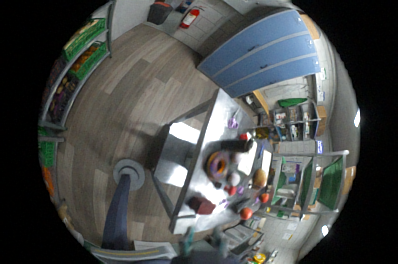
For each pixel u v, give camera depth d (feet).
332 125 2.828
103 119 2.321
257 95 5.651
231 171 1.362
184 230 0.782
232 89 5.235
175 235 3.251
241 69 3.741
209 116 1.223
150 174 2.928
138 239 2.178
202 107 1.703
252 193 1.797
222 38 3.439
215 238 0.331
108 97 2.399
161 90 3.588
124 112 2.788
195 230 0.950
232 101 1.477
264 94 6.055
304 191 2.106
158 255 0.293
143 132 3.166
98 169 2.069
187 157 3.072
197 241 3.757
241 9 1.322
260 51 2.458
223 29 2.885
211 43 3.937
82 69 1.047
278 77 3.108
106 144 2.367
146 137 3.218
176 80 3.972
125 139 2.786
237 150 1.030
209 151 1.149
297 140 6.731
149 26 2.941
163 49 3.586
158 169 2.653
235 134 1.451
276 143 8.307
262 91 5.895
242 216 1.383
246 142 1.017
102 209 1.746
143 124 3.178
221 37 3.396
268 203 2.087
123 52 2.484
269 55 2.405
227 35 3.173
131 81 2.885
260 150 2.002
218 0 1.225
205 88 4.871
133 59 2.822
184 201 0.922
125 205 1.137
